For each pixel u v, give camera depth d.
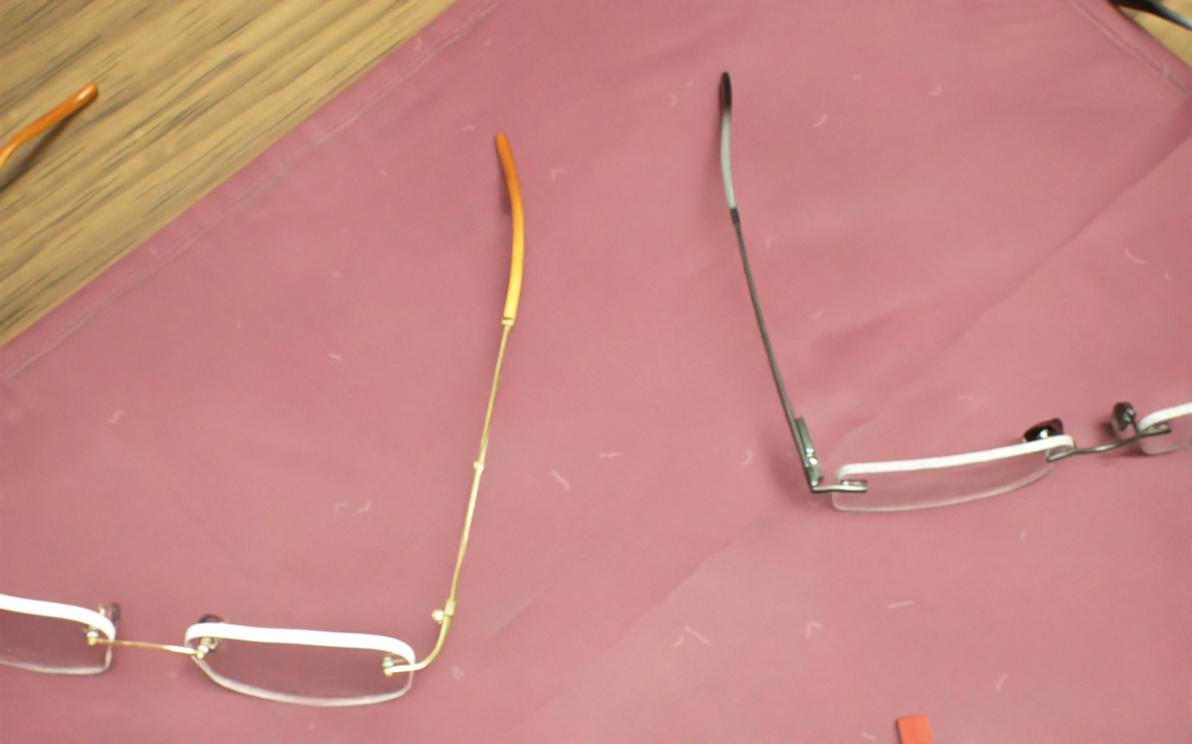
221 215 0.601
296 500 0.568
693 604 0.557
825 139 0.611
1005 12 0.627
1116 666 0.551
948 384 0.581
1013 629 0.555
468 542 0.564
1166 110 0.614
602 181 0.605
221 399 0.580
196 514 0.566
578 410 0.578
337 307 0.590
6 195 0.605
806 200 0.603
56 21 0.626
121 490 0.569
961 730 0.545
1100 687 0.549
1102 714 0.547
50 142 0.611
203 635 0.511
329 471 0.572
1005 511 0.568
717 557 0.562
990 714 0.547
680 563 0.562
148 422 0.577
